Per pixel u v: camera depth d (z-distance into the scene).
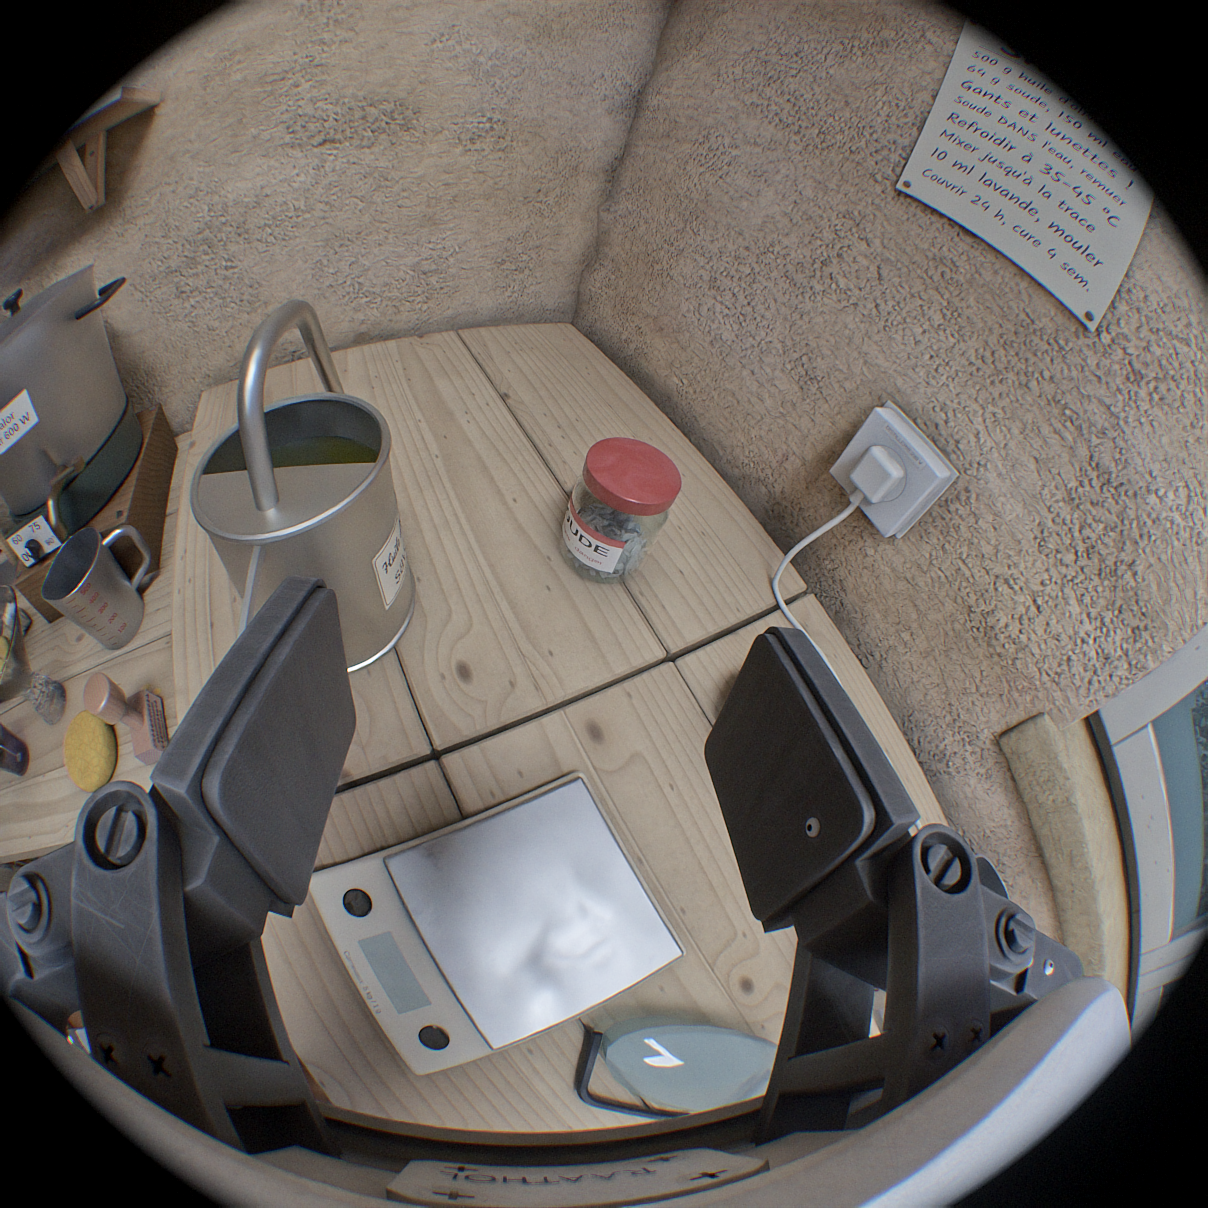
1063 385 0.173
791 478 0.472
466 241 0.506
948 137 0.121
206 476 0.196
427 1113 0.148
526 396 0.544
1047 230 0.106
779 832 0.055
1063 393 0.176
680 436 0.569
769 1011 0.234
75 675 0.269
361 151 0.310
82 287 0.133
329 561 0.223
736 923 0.275
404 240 0.465
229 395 0.449
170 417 0.453
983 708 0.322
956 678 0.350
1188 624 0.102
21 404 0.122
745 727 0.070
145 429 0.353
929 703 0.388
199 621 0.299
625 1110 0.169
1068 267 0.110
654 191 0.443
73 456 0.216
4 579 0.250
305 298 0.457
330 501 0.206
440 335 0.600
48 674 0.248
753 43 0.179
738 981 0.248
